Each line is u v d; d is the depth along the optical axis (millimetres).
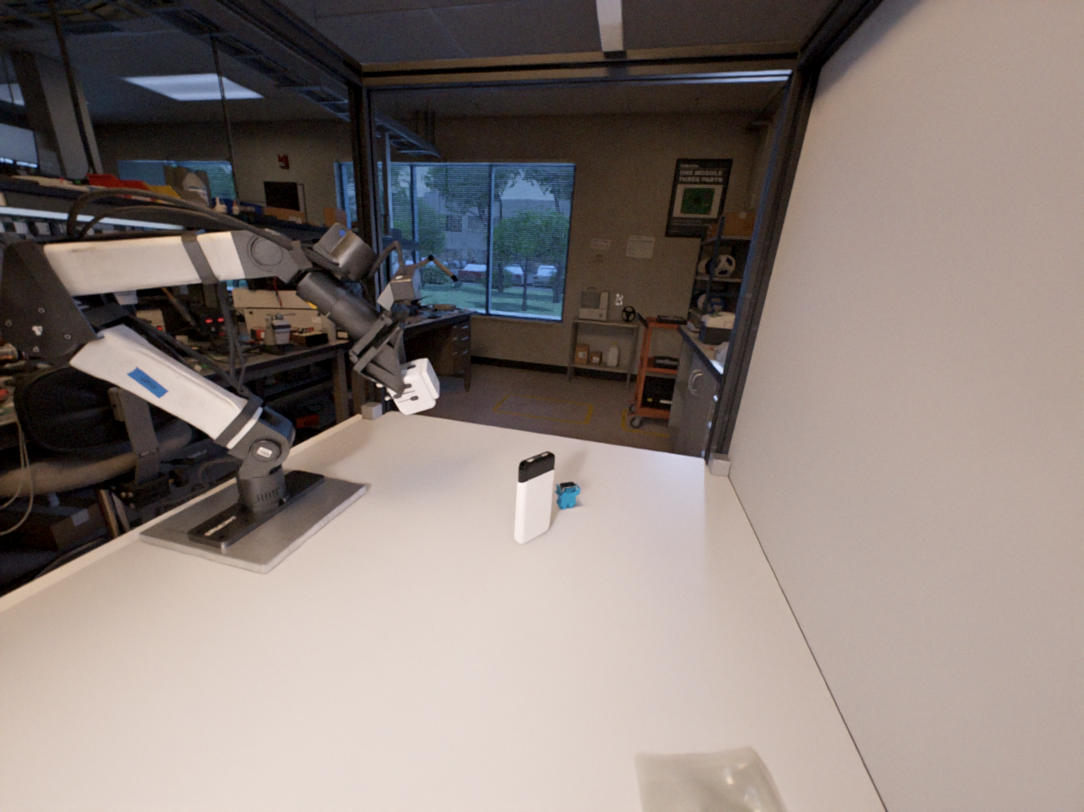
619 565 587
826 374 519
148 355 517
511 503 724
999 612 261
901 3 464
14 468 1018
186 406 544
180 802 308
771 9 2327
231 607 479
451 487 763
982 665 268
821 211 597
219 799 311
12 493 1002
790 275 681
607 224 4344
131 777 321
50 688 381
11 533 1381
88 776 320
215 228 1947
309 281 550
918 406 355
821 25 597
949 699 288
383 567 555
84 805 303
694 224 4142
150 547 565
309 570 542
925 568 324
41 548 1394
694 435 1981
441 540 616
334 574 538
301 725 364
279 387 3202
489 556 589
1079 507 225
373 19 2670
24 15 2057
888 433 388
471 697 396
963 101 350
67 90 3677
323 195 5032
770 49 676
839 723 393
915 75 421
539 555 597
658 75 725
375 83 843
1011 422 270
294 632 452
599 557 601
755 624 501
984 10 341
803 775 350
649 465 901
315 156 4908
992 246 303
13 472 1006
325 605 489
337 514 657
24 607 462
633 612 507
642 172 4121
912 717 317
